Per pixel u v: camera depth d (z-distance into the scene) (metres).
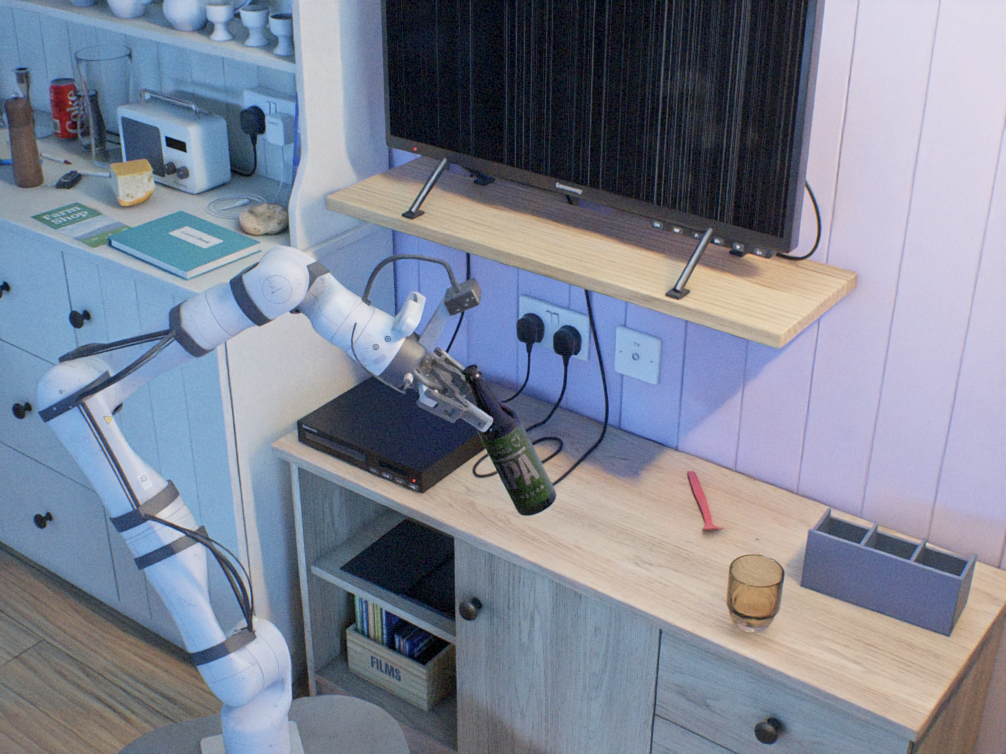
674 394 2.281
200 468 2.412
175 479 2.476
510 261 2.047
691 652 1.930
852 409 2.082
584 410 2.418
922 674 1.818
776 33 1.753
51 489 2.779
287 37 2.261
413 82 2.160
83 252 2.350
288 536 2.538
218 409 2.308
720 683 1.920
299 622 2.644
